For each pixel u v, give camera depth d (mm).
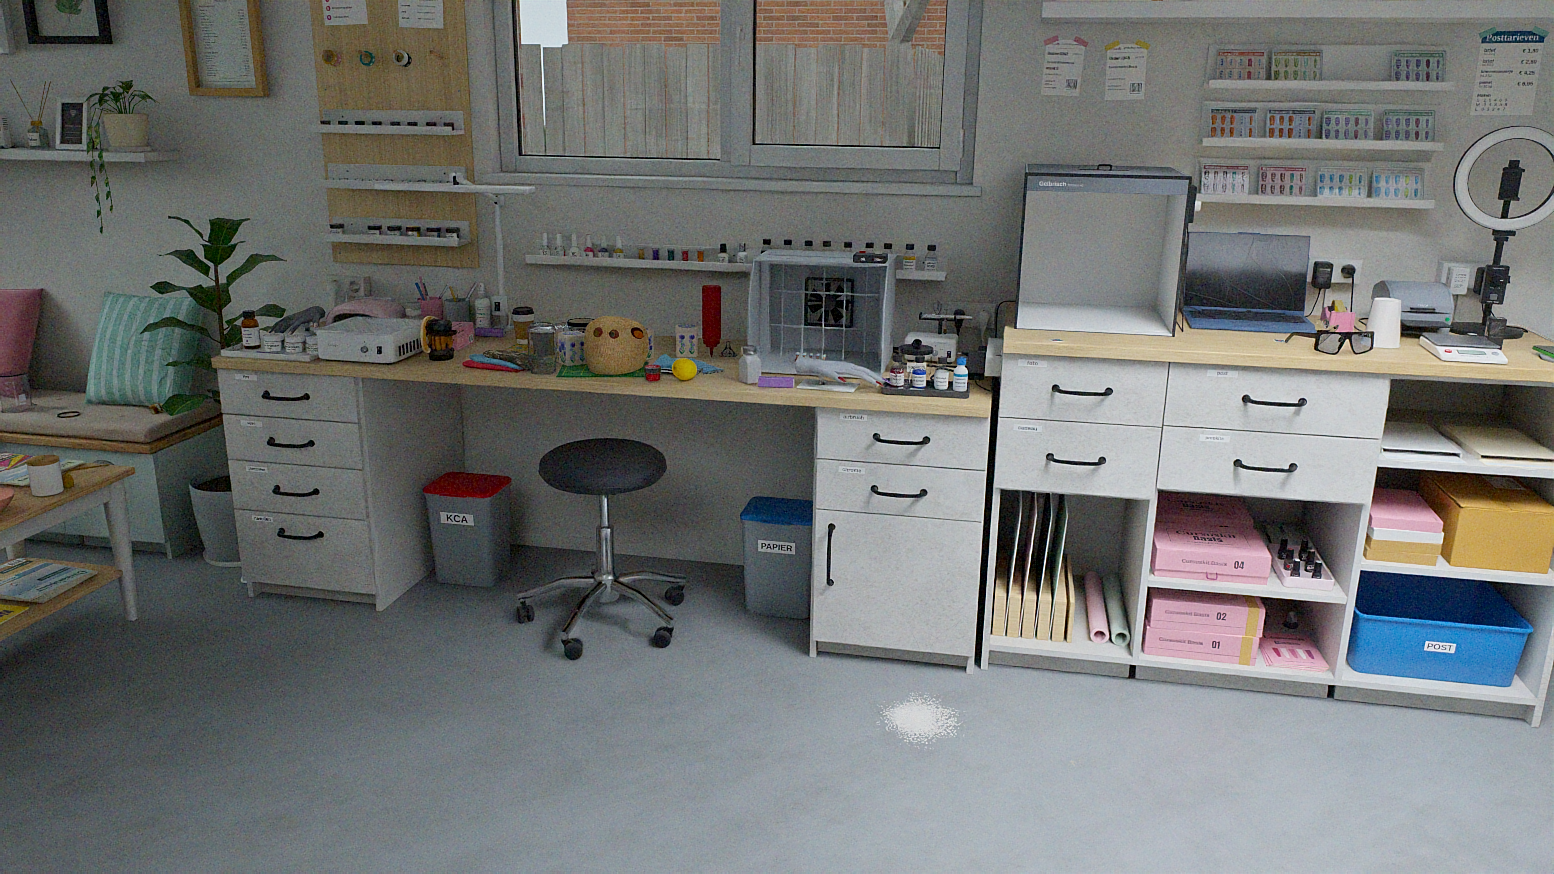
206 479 3951
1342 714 3008
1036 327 3075
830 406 3034
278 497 3485
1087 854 2445
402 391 3575
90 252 4121
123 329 4011
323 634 3388
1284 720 2976
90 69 3928
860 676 3179
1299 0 2925
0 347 4109
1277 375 2833
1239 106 3220
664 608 3581
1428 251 3231
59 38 3875
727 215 3612
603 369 3214
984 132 3389
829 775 2718
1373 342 2827
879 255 3222
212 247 3586
